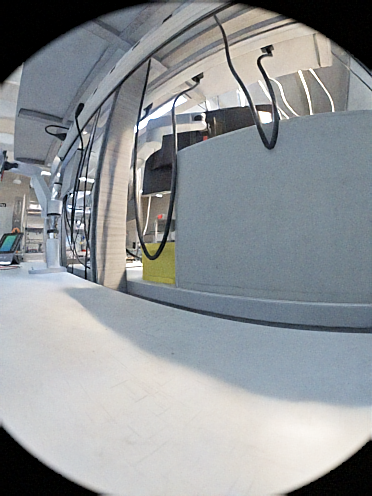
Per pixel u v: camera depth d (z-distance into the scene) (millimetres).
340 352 69
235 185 227
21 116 421
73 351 82
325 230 161
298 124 163
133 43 287
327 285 160
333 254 156
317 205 165
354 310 132
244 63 404
